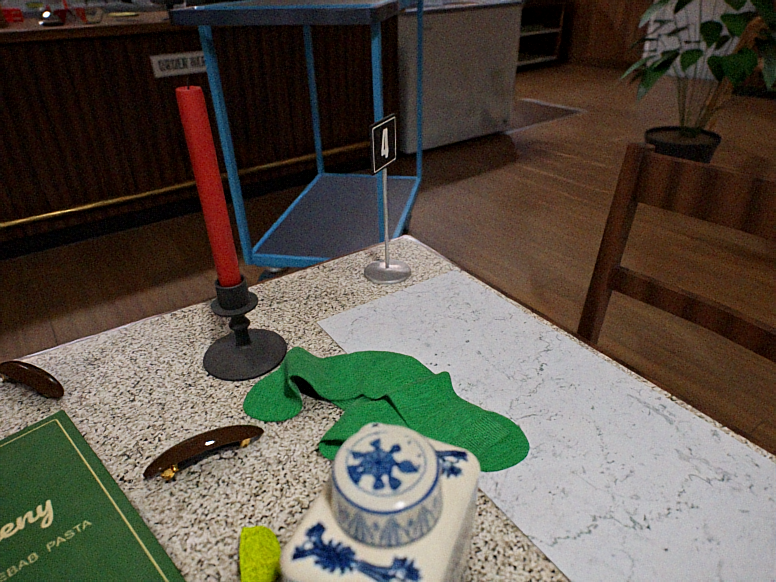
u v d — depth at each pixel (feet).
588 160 11.219
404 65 10.679
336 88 9.818
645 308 6.406
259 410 1.665
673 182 2.573
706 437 1.529
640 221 8.534
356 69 9.900
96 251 8.142
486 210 9.101
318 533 0.891
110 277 7.430
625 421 1.588
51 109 7.421
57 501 1.392
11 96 7.114
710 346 5.751
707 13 17.279
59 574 1.224
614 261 2.914
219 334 2.035
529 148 12.075
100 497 1.397
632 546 1.253
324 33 9.260
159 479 1.460
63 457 1.517
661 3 8.007
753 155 11.139
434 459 0.896
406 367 1.806
